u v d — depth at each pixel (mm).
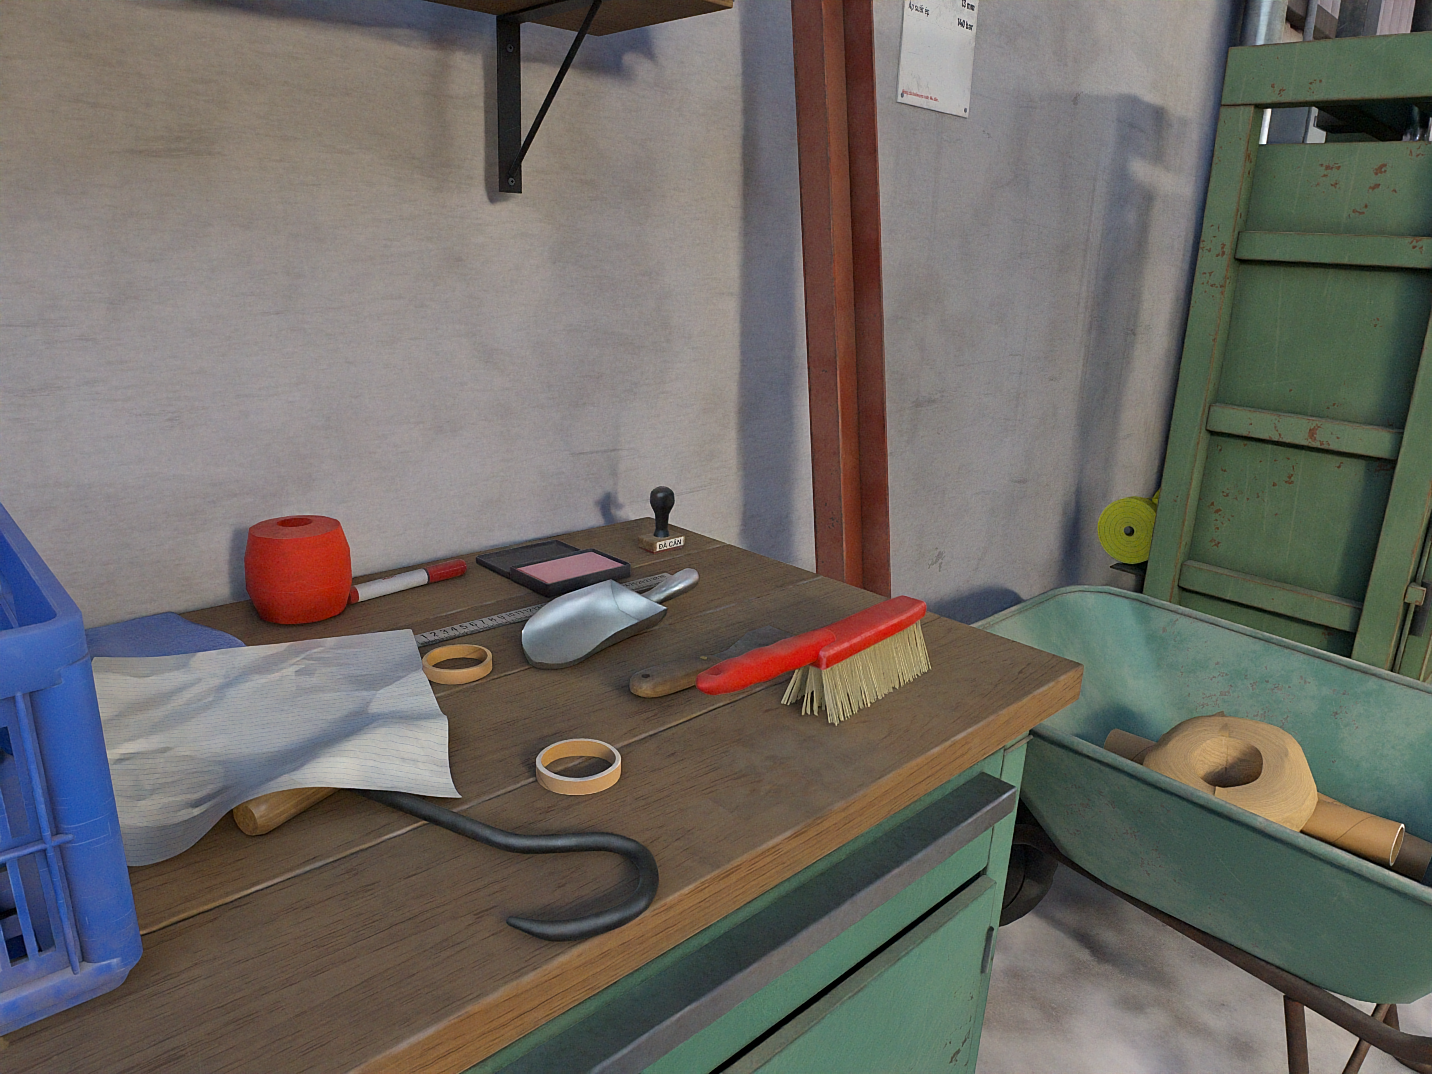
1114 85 2014
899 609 815
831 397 1209
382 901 519
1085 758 1199
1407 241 1536
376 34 959
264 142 911
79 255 827
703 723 733
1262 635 1569
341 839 571
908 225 1632
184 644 830
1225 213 1714
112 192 834
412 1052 429
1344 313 1655
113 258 846
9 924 466
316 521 897
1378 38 1496
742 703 768
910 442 1785
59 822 408
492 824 594
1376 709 1446
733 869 566
